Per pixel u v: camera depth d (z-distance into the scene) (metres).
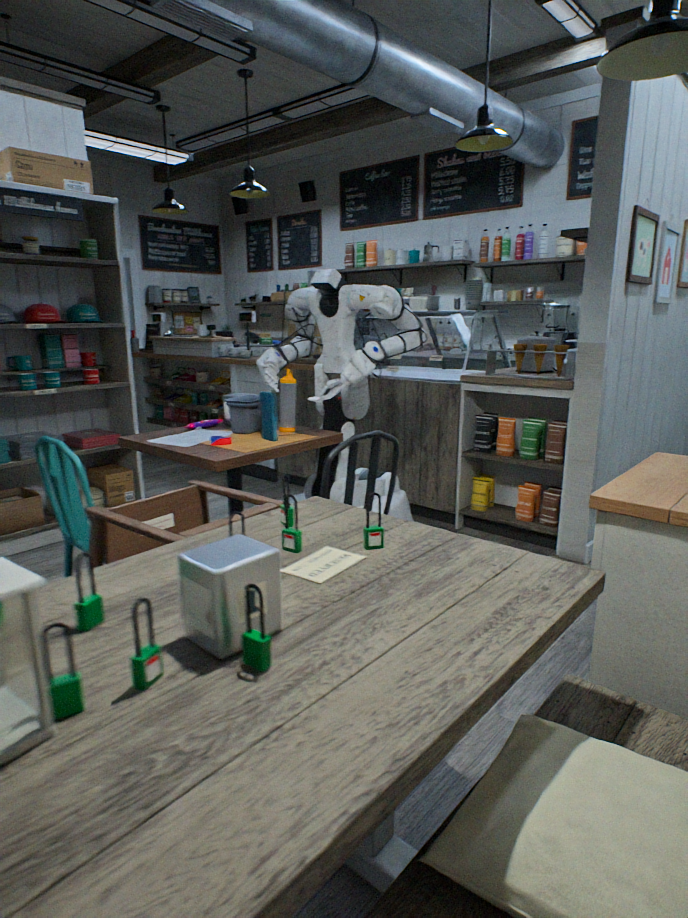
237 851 0.527
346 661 0.818
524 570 1.108
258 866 0.512
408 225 5.946
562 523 3.002
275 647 0.853
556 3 3.296
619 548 1.196
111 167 6.612
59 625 0.688
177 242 7.369
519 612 0.950
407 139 5.757
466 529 3.455
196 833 0.545
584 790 0.828
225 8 2.406
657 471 1.384
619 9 3.488
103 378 3.539
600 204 2.611
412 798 1.522
